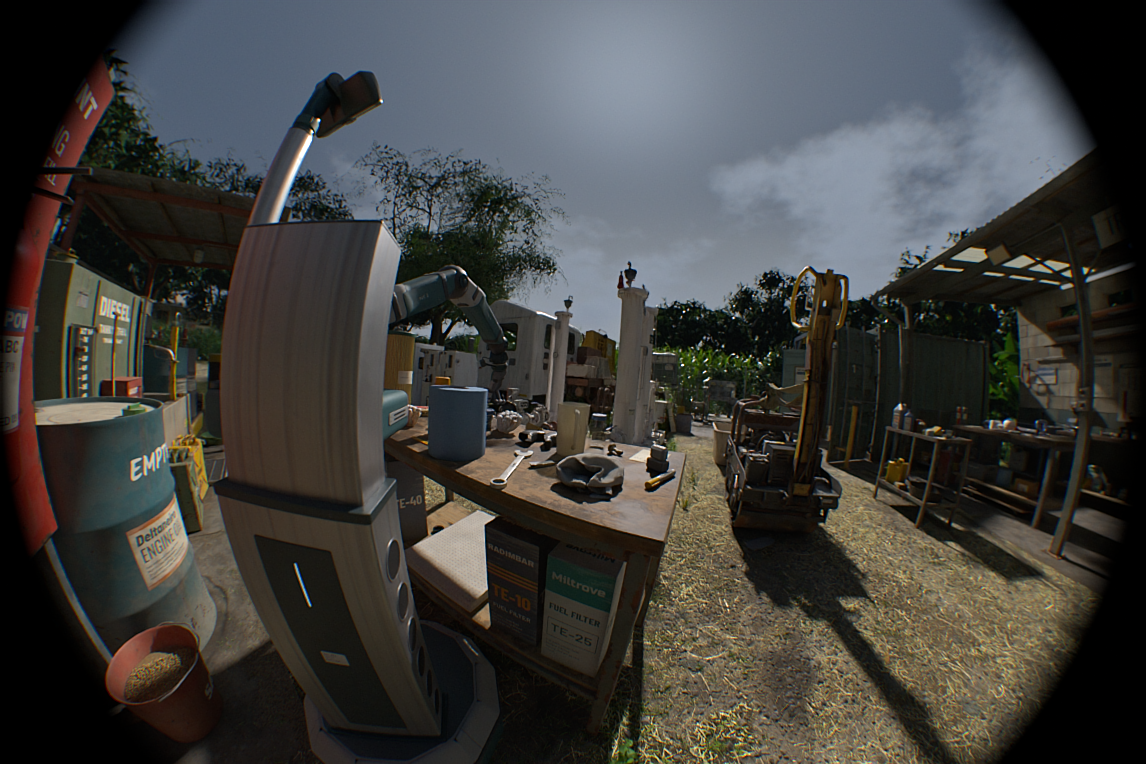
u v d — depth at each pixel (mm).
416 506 994
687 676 585
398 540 327
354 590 225
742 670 557
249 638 305
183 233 1081
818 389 1231
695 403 7818
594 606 470
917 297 1890
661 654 705
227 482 173
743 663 587
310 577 202
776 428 1942
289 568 192
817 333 1209
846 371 3048
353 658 210
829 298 1125
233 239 1725
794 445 1561
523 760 300
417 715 234
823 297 1142
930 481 1001
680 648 722
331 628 204
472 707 342
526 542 567
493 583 607
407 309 484
